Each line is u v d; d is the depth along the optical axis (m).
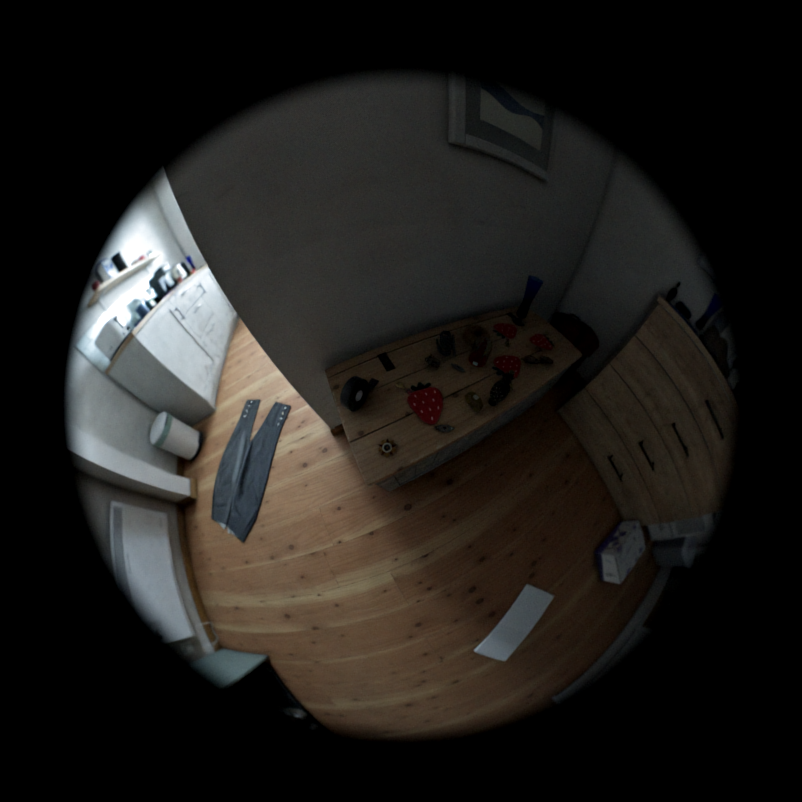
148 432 0.545
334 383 0.520
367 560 0.618
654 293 0.300
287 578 0.543
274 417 0.977
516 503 0.702
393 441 0.420
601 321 0.687
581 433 0.763
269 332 0.382
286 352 0.455
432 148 0.162
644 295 0.360
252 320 0.332
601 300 0.625
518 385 0.492
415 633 0.425
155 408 0.635
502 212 0.338
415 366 0.538
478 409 0.451
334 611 0.478
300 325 0.418
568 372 0.857
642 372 0.362
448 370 0.526
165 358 0.568
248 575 0.513
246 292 0.276
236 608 0.382
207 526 0.611
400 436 0.432
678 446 0.226
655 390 0.319
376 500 0.755
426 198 0.272
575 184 0.218
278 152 0.088
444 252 0.419
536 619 0.370
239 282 0.251
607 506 0.591
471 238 0.401
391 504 0.744
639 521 0.388
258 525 0.666
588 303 0.716
